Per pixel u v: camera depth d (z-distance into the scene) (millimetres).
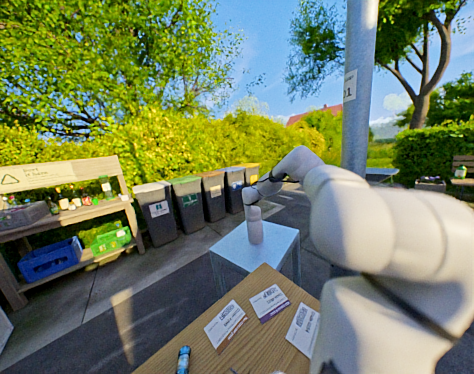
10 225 1426
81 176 1968
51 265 1733
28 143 2252
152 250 2202
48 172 1789
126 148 2793
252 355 330
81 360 1044
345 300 120
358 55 507
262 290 476
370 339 100
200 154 3629
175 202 2483
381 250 93
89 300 1507
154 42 4902
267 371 304
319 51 8770
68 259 1758
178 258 1961
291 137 6164
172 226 2335
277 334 361
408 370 92
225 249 807
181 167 3372
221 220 2879
